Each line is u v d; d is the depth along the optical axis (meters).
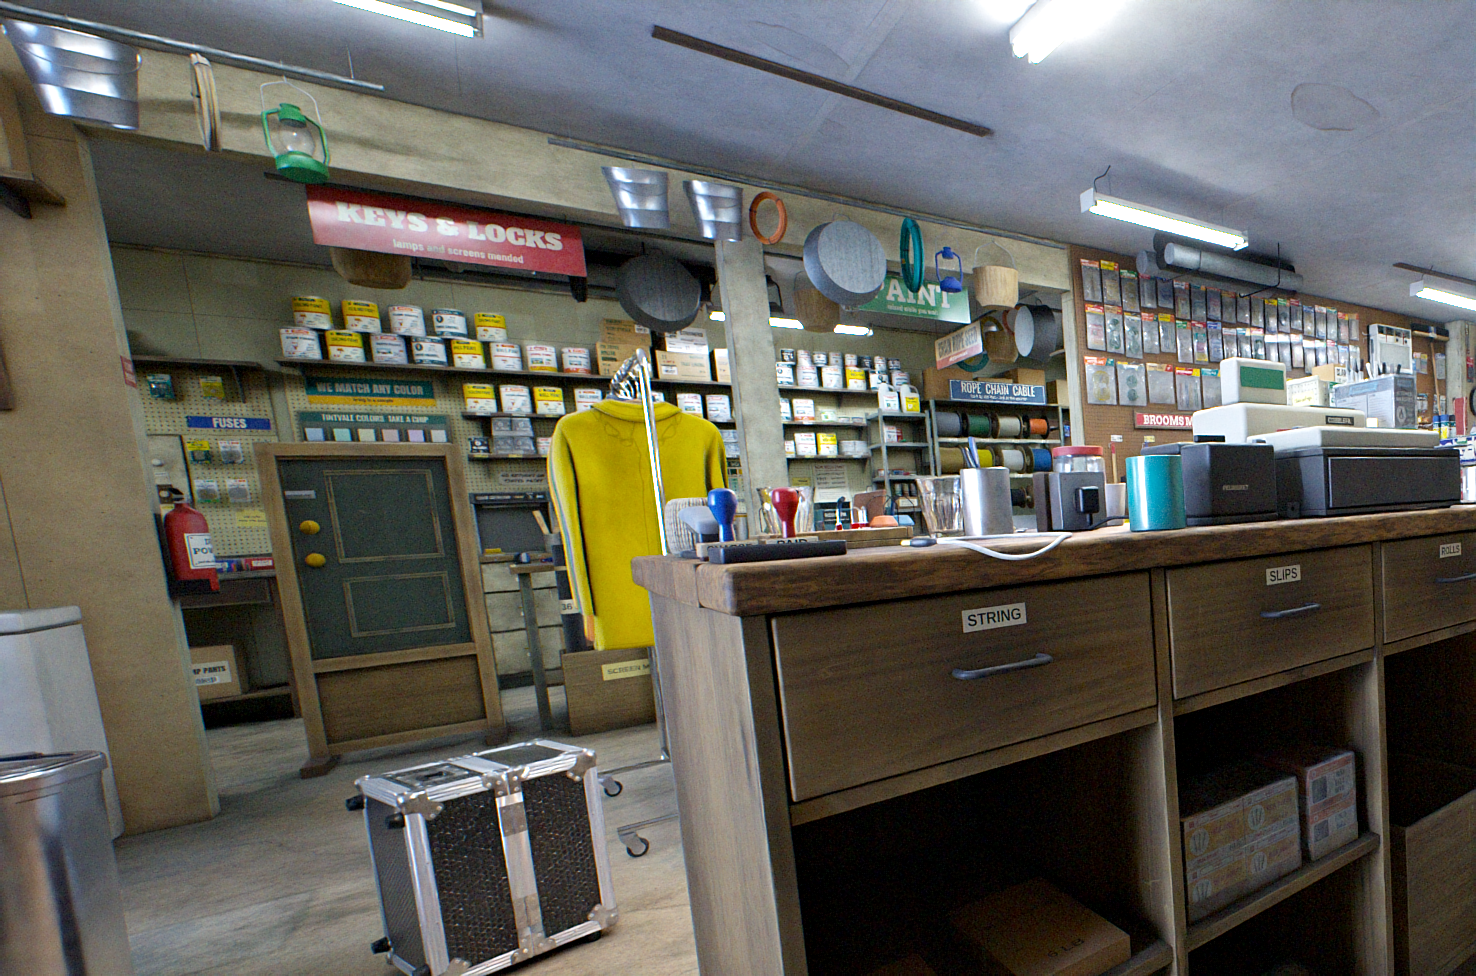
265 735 4.889
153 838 3.168
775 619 0.761
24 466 3.015
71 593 3.098
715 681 0.873
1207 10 3.300
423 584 4.331
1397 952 1.586
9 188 2.883
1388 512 1.465
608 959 2.070
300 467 4.013
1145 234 5.953
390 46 3.243
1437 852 1.618
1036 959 1.053
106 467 3.141
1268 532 1.192
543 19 3.127
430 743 4.462
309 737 4.035
